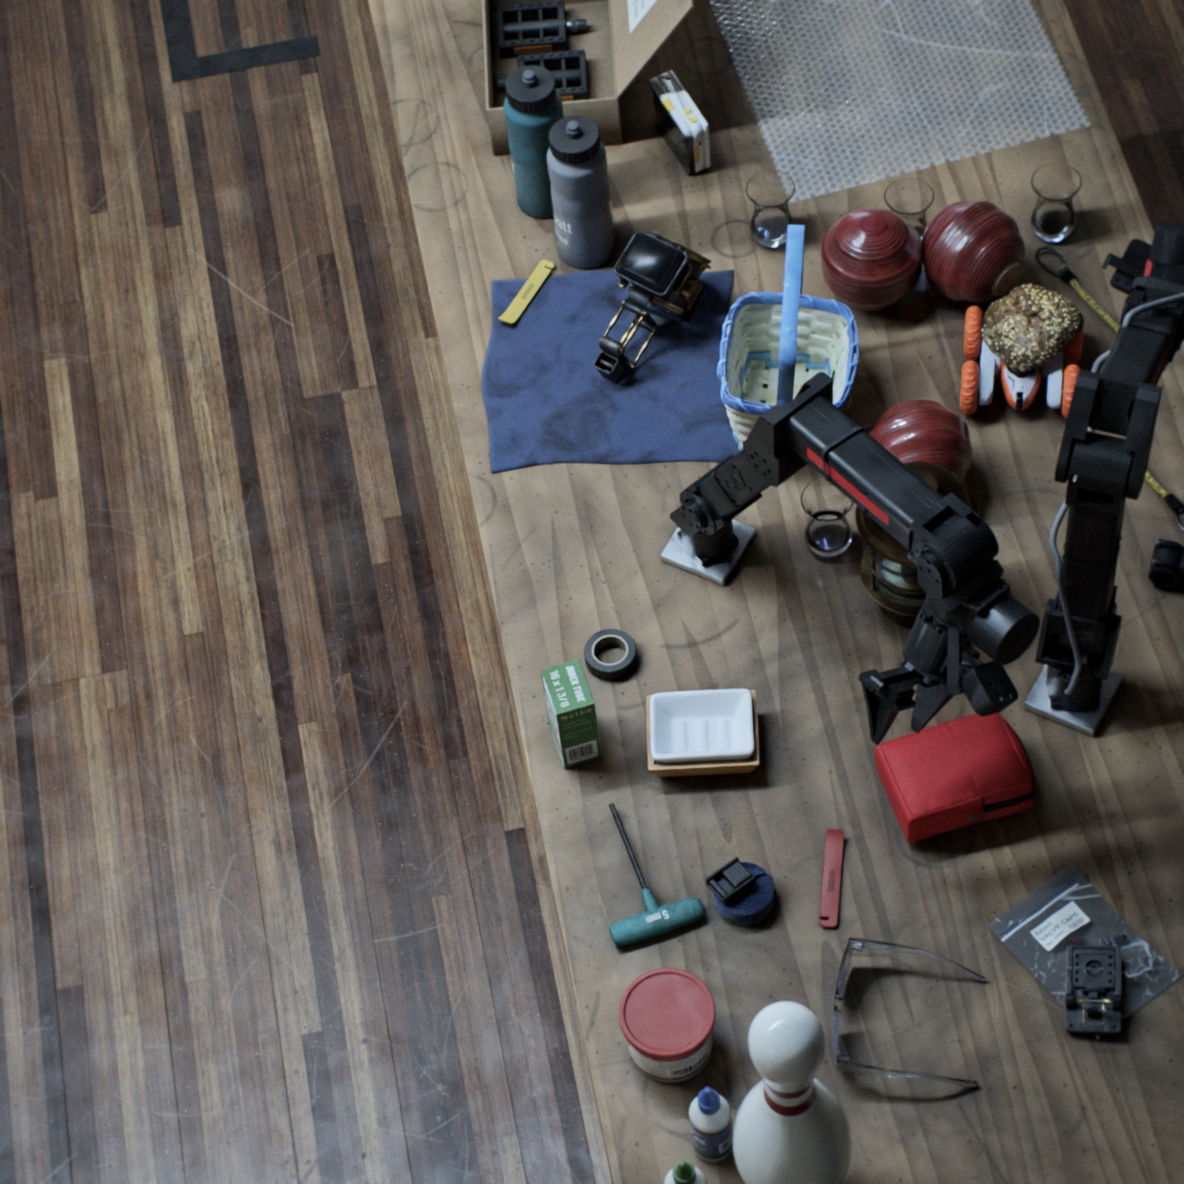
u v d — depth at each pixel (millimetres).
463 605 4560
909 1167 3074
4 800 4426
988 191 3809
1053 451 3571
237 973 4234
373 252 4977
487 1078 4112
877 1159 3082
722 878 3245
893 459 3053
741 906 3229
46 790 4430
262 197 5065
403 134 3943
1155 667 3390
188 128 5167
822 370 3660
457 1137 4066
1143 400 3038
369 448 4745
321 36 5268
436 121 3952
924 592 3353
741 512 3556
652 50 3773
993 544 3003
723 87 3946
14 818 4407
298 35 5273
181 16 5319
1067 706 3345
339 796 4385
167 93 5217
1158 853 3256
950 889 3250
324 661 4522
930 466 3315
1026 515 3521
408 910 4269
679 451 3612
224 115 5178
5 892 4338
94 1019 4211
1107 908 3223
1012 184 3812
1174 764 3317
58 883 4339
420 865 4309
